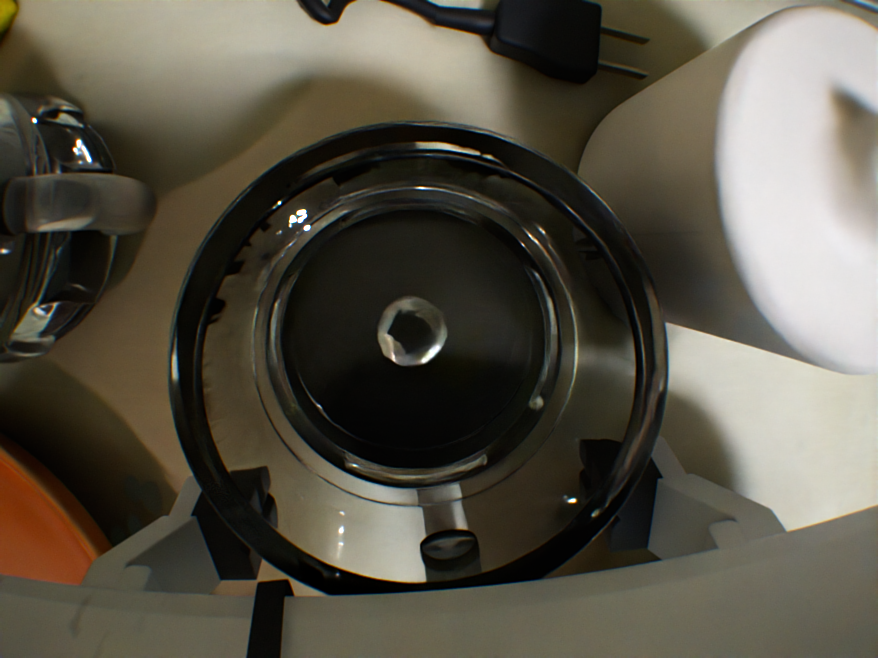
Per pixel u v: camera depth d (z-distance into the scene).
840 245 0.096
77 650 0.069
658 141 0.120
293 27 0.175
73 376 0.184
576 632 0.072
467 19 0.167
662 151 0.117
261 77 0.176
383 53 0.178
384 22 0.176
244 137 0.178
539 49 0.166
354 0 0.168
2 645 0.067
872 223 0.089
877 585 0.067
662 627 0.071
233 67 0.175
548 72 0.176
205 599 0.082
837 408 0.203
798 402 0.201
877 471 0.209
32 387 0.184
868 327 0.099
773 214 0.094
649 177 0.125
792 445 0.203
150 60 0.172
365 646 0.073
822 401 0.202
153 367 0.186
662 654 0.067
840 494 0.208
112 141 0.175
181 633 0.075
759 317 0.102
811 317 0.097
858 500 0.210
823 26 0.090
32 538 0.182
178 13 0.171
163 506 0.192
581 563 0.161
